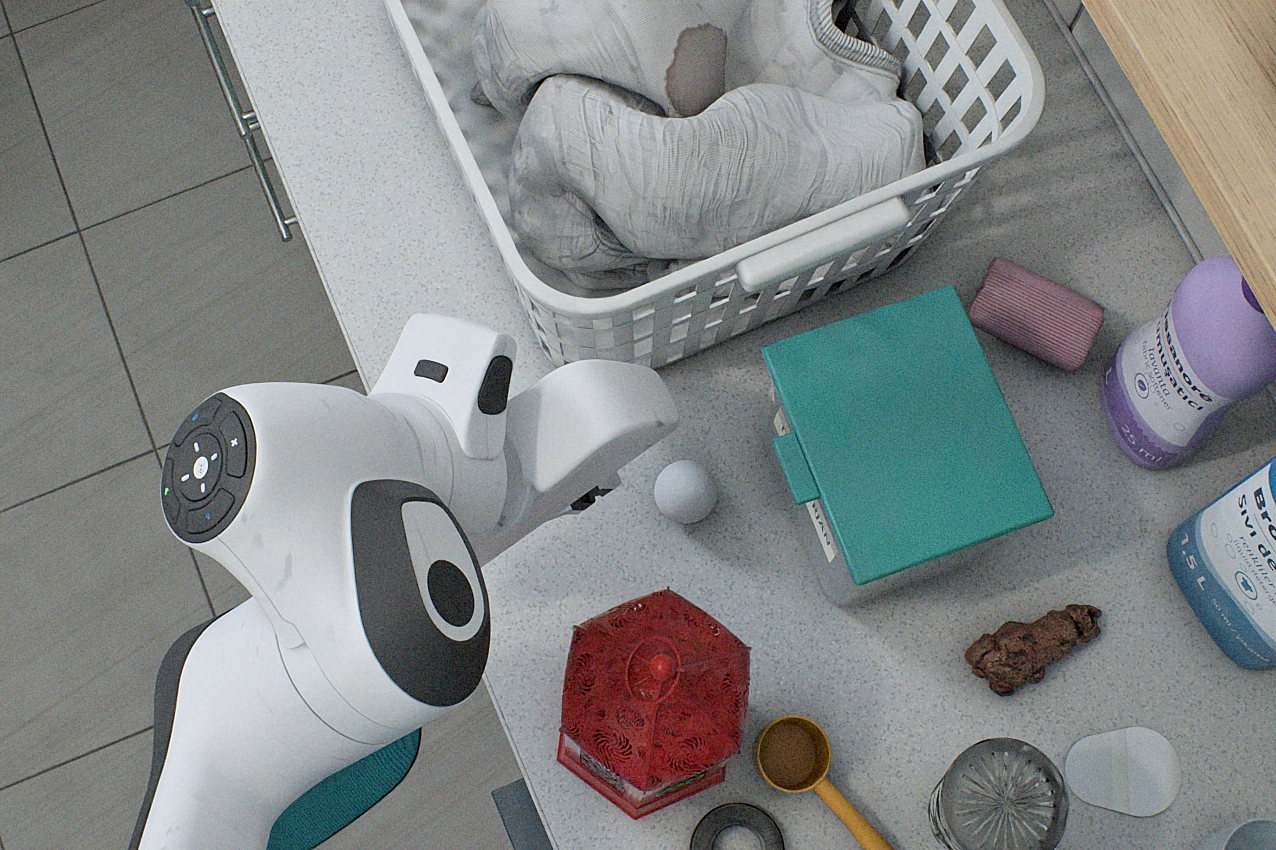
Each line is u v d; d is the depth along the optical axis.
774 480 1.118
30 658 1.960
